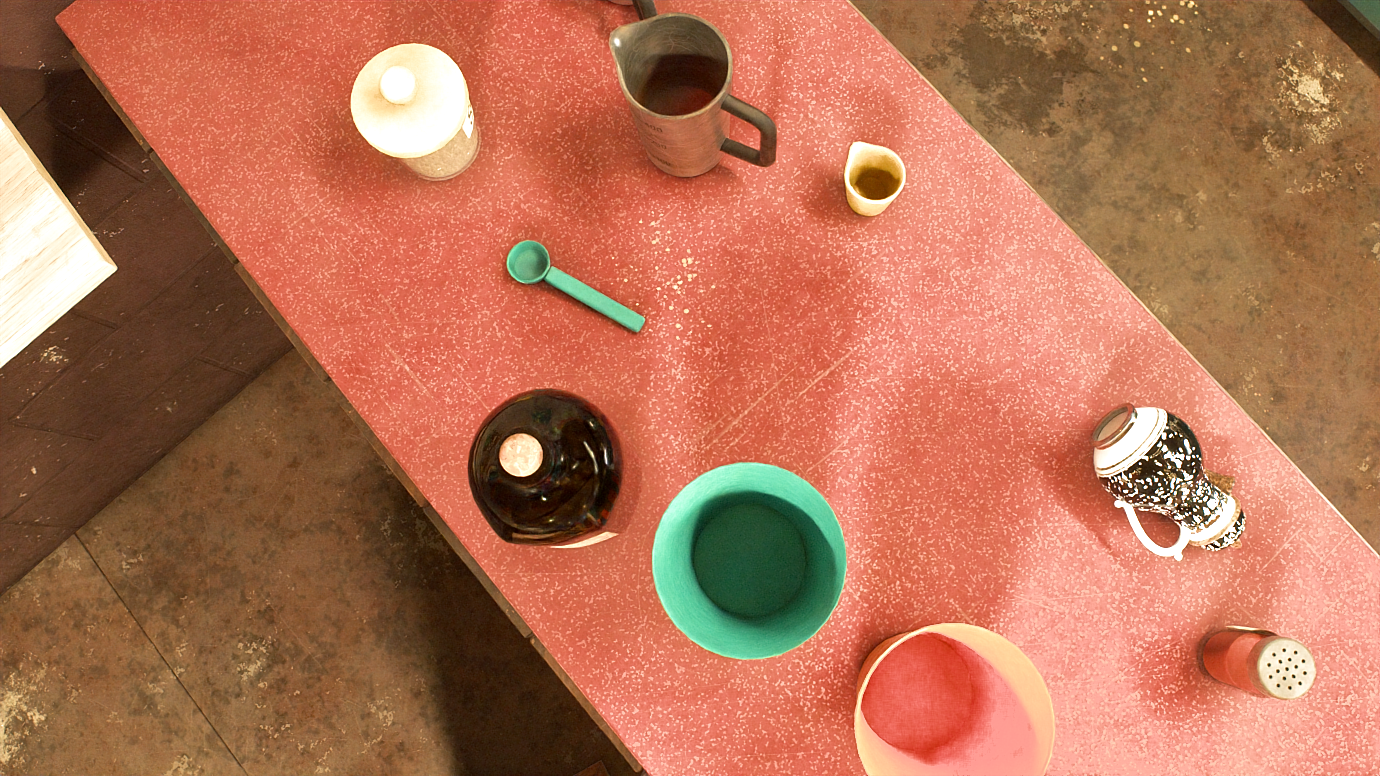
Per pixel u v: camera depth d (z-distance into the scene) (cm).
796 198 84.6
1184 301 174.9
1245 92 180.6
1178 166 178.8
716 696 78.3
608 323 83.5
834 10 87.2
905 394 81.6
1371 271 174.4
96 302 131.4
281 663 170.8
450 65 78.4
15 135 89.1
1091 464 80.1
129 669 171.6
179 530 175.2
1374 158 177.7
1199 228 176.9
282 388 178.6
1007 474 80.2
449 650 170.1
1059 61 182.9
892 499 80.3
